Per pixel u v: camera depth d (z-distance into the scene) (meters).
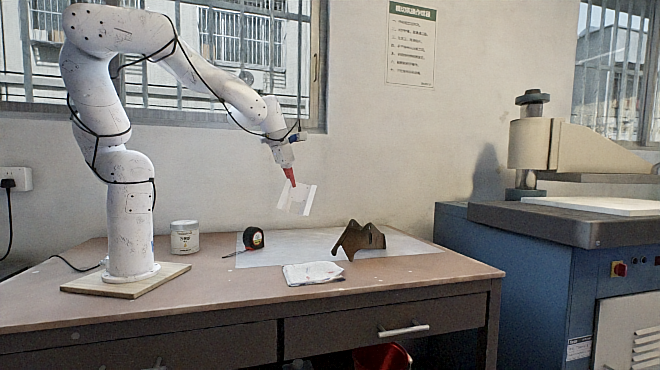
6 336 0.526
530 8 1.679
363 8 1.399
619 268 0.905
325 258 0.933
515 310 1.034
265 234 1.243
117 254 0.693
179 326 0.608
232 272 0.800
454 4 1.537
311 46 1.402
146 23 0.592
